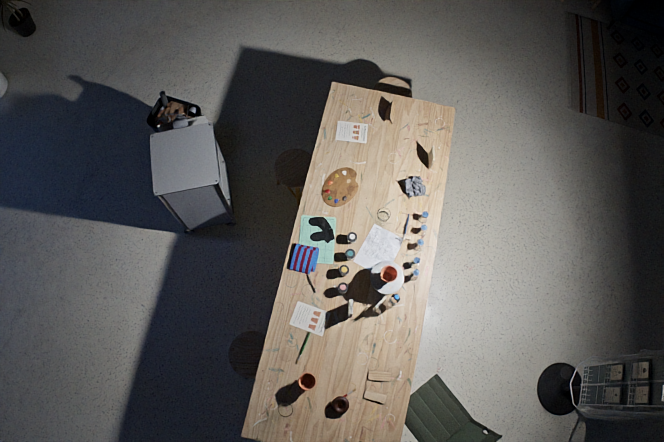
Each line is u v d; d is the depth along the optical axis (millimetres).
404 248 2988
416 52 4419
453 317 3589
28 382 3376
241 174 3983
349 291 2896
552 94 4285
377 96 3361
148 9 4618
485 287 3667
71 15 4620
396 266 2834
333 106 3331
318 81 4297
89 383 3393
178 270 3705
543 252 3762
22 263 3707
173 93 4258
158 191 2988
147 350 3491
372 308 2861
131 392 3380
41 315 3563
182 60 4384
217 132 4118
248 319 3582
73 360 3449
